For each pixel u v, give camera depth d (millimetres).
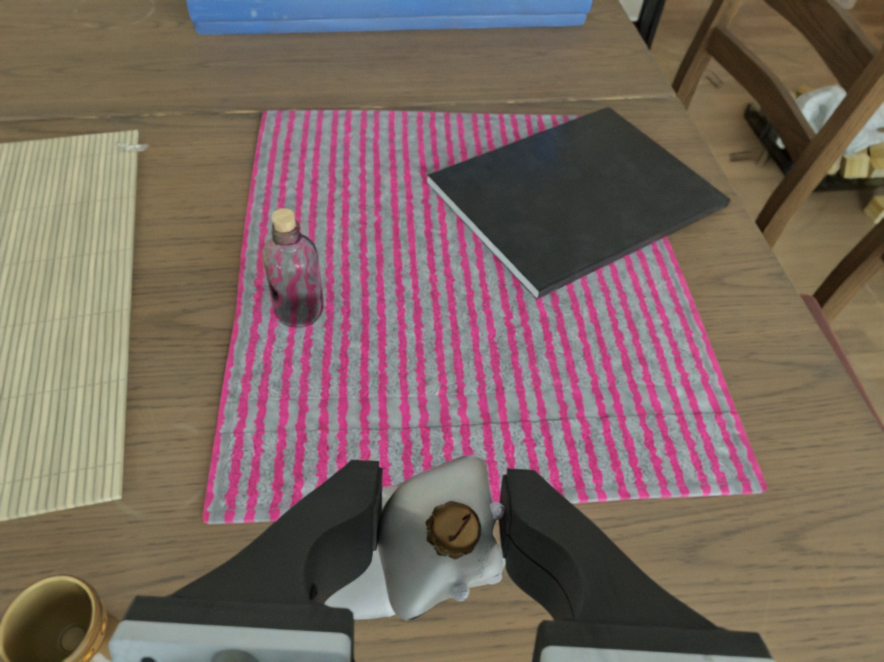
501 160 632
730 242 596
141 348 500
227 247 568
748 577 412
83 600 353
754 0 2491
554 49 786
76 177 609
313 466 442
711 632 123
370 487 177
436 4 778
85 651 323
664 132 693
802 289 1593
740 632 124
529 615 393
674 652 119
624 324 527
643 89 741
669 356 510
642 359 507
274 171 625
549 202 597
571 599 156
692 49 1170
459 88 728
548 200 599
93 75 716
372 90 720
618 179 621
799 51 2275
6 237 559
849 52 875
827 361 518
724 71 2178
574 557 154
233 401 470
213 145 651
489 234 569
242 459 443
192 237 573
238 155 643
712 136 1956
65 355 489
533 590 171
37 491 424
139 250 562
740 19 2397
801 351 523
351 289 539
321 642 117
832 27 910
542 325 524
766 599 404
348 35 787
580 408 478
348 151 647
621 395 486
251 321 515
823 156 908
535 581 169
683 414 478
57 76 713
